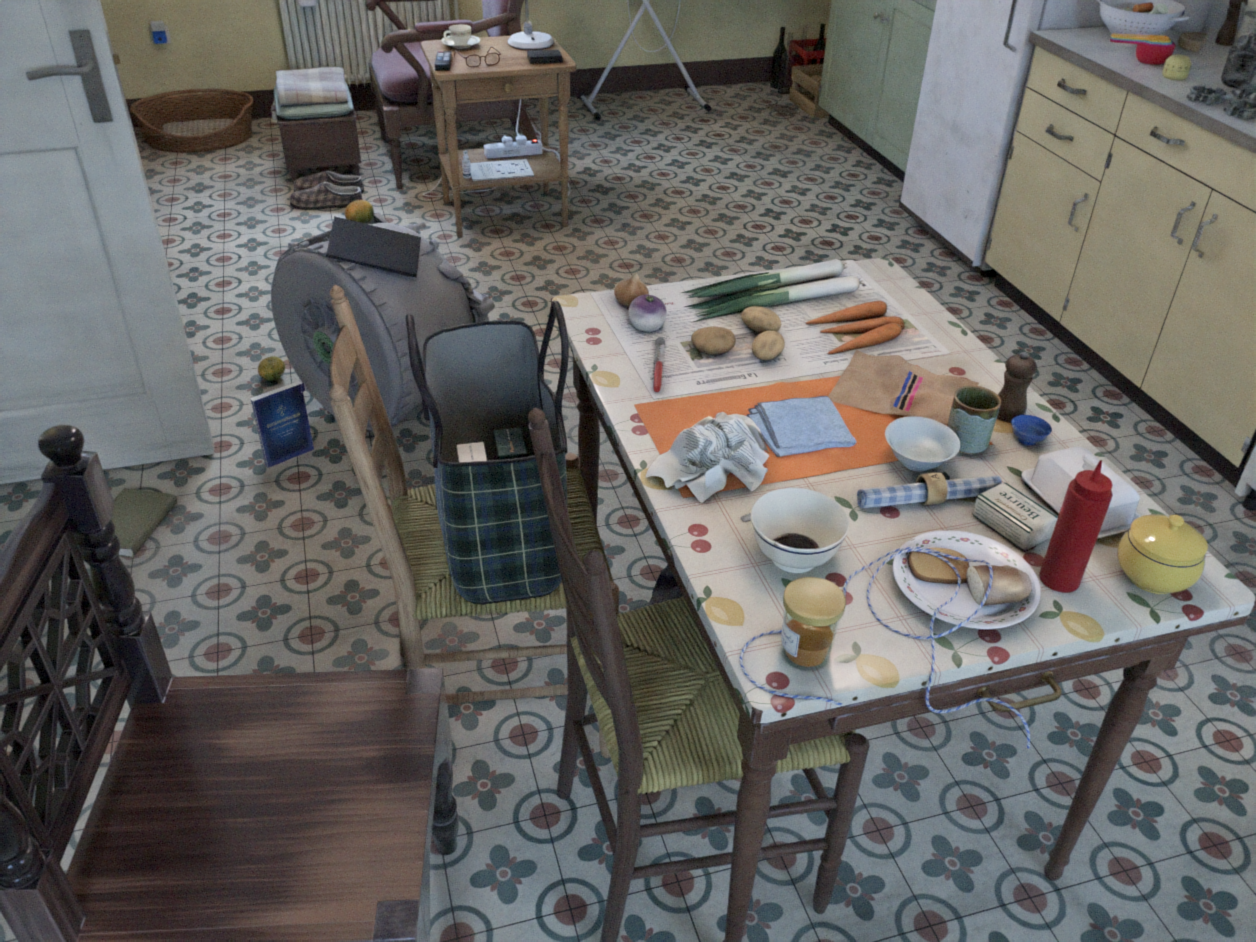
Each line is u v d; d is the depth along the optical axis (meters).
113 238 2.529
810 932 1.874
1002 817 2.070
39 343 2.632
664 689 1.729
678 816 2.057
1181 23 3.307
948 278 3.898
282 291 2.920
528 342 2.017
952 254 4.059
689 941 1.856
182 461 2.922
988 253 3.749
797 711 1.323
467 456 1.915
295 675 1.727
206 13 4.764
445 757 1.755
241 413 3.112
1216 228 2.774
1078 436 1.787
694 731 1.659
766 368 1.936
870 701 1.355
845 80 4.844
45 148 2.377
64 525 1.430
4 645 1.257
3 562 1.293
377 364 2.794
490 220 4.216
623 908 1.767
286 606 2.487
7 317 2.574
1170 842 2.034
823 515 1.535
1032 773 2.154
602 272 3.878
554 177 4.045
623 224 4.212
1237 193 2.694
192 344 3.416
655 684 1.734
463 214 4.256
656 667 1.764
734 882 1.656
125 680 1.621
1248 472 2.793
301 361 3.032
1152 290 3.025
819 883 1.847
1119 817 2.076
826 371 1.933
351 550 2.647
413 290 2.805
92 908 1.400
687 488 1.651
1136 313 3.099
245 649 2.377
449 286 2.883
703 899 1.920
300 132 4.319
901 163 4.477
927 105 3.954
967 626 1.396
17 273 2.521
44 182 2.423
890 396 1.859
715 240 4.113
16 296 2.551
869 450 1.741
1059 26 3.378
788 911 1.905
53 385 2.704
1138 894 1.946
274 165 4.620
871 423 1.802
